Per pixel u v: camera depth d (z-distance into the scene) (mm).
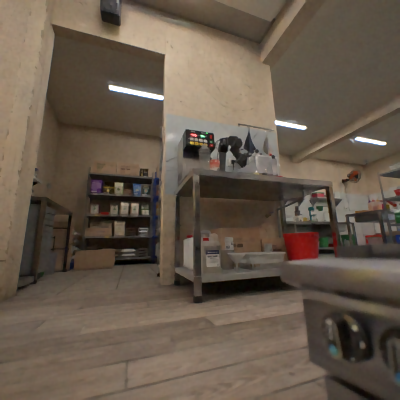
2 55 1723
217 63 2463
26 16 1850
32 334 821
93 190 3927
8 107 1661
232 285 1679
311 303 380
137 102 3835
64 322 945
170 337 759
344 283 287
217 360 600
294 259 1655
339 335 303
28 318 1014
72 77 3233
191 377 527
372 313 299
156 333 797
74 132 4437
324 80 3436
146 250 4431
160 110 4079
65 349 691
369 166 7129
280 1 2221
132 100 3779
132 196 4111
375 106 4142
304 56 2981
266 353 631
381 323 289
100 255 3309
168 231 1876
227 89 2433
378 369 288
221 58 2499
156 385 500
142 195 4206
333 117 4471
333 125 4780
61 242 3189
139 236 4002
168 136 2061
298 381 500
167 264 1816
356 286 274
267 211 2270
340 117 4478
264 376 522
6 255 1396
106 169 4112
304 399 442
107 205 4359
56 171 4176
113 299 1336
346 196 6764
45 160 3742
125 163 4250
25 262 2078
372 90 3697
